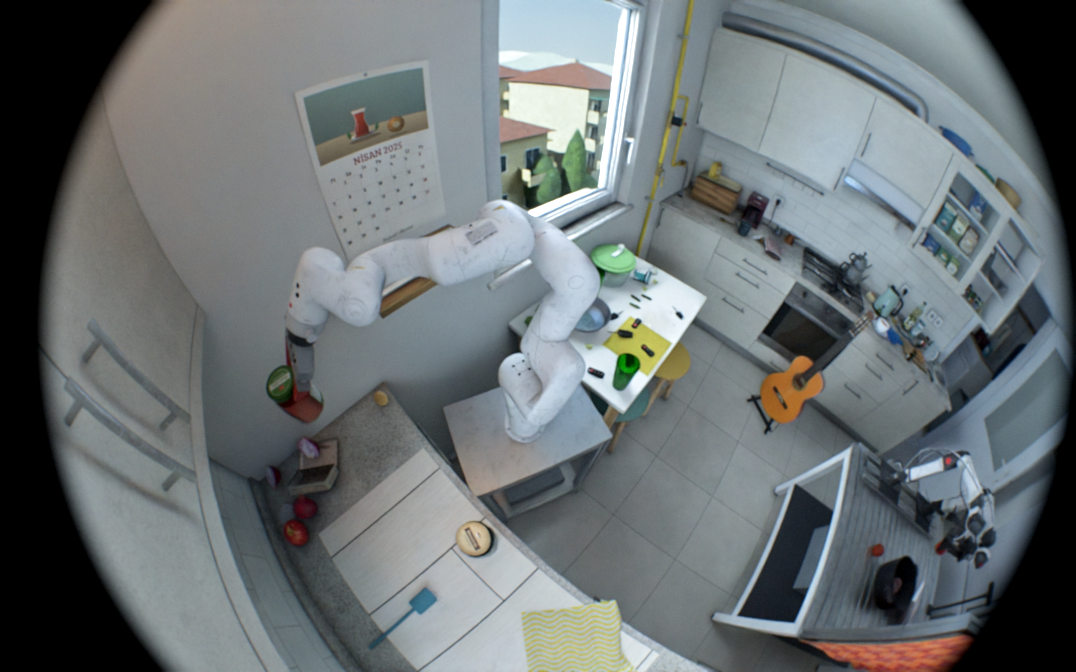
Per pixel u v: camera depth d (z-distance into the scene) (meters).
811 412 1.870
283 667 0.078
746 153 1.773
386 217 0.634
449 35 0.450
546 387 0.580
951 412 1.242
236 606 0.091
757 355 2.063
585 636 0.476
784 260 1.630
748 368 2.148
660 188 1.847
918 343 1.234
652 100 1.184
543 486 1.318
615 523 1.413
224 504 0.375
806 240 1.785
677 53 1.077
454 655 0.416
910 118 0.618
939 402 0.929
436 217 0.753
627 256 1.469
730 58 1.213
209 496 0.158
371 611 0.450
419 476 0.721
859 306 1.405
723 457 1.665
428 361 1.049
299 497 0.558
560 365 0.568
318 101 0.352
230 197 0.310
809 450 1.654
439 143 0.629
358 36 0.321
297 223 0.462
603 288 1.504
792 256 1.688
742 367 2.153
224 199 0.301
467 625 0.476
